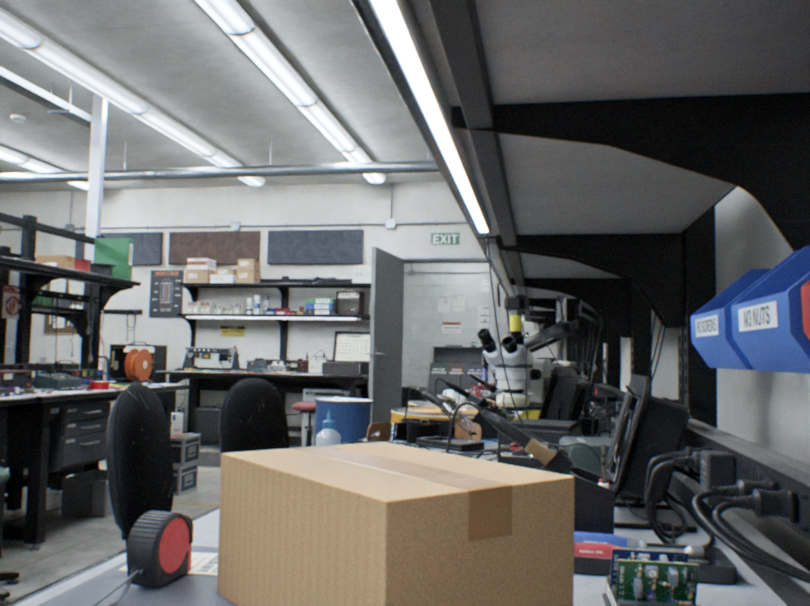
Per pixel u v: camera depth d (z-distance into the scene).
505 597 0.570
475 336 13.140
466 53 0.516
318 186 8.190
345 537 0.542
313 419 7.338
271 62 4.573
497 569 0.566
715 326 0.489
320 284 7.725
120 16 4.132
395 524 0.508
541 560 0.596
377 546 0.510
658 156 0.655
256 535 0.656
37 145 6.807
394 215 8.007
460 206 1.154
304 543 0.589
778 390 1.248
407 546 0.514
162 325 8.410
